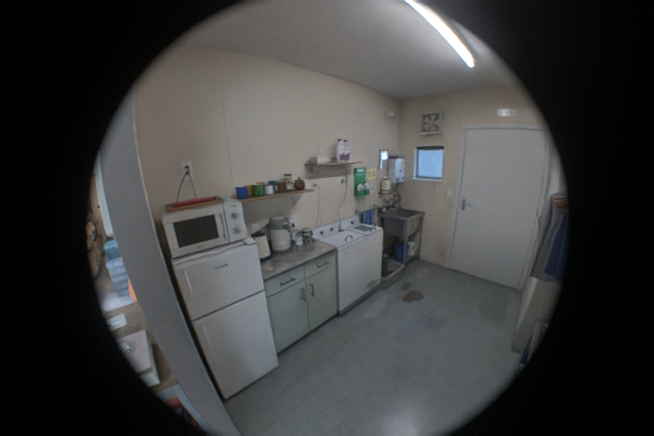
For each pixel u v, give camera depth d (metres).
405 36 1.295
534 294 1.414
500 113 2.152
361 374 1.589
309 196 2.206
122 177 0.507
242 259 1.258
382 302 2.444
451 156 2.708
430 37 1.271
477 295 2.426
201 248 1.178
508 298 2.298
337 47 1.483
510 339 1.723
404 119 3.052
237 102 1.531
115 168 0.488
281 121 1.819
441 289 2.611
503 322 1.949
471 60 1.456
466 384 1.396
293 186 2.046
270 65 1.629
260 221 1.882
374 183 2.954
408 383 1.480
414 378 1.515
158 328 0.640
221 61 1.374
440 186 2.917
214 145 1.493
